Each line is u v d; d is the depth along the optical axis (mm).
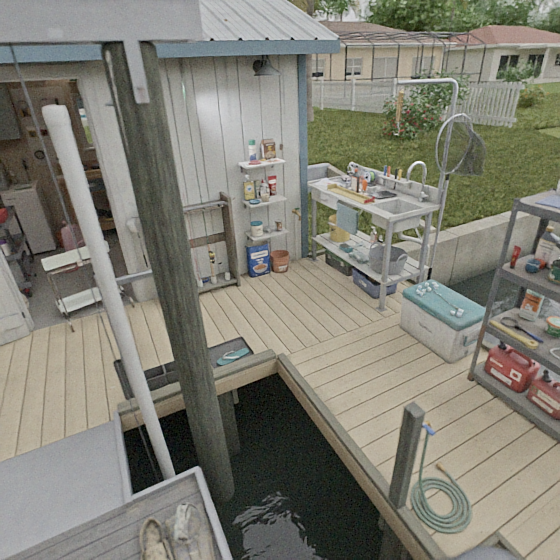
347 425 2301
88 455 2178
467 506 1838
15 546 1753
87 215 1531
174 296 1915
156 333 3212
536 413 2206
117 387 2661
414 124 8854
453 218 5573
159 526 1814
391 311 3362
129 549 1728
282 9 3563
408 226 3132
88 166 5138
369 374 2681
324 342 3020
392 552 2018
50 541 1769
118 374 2391
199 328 2082
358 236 4166
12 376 2797
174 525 1812
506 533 1722
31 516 1876
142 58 1423
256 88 3346
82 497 1956
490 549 1012
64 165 1427
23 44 1359
